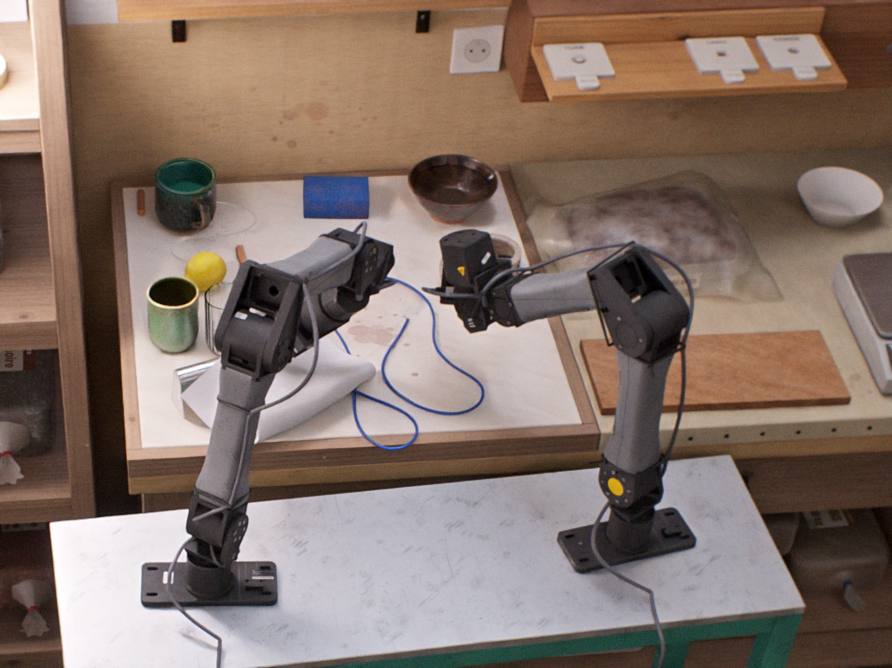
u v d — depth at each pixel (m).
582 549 2.516
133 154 3.058
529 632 2.418
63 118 2.472
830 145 3.187
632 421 2.371
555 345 2.791
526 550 2.527
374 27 2.931
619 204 2.903
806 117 3.140
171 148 3.057
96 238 3.174
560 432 2.651
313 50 2.950
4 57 2.579
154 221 3.007
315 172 3.121
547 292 2.387
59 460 3.053
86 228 3.157
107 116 3.000
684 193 2.922
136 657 2.377
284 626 2.419
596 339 2.777
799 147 3.184
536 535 2.548
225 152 3.073
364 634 2.411
